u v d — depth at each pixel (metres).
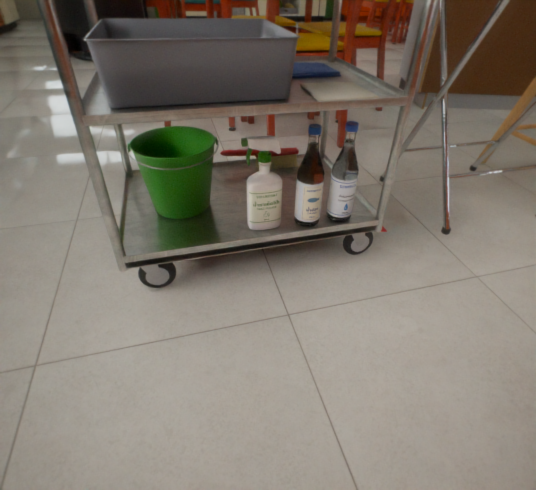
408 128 2.106
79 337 0.876
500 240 1.244
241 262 1.114
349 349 0.870
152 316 0.934
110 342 0.867
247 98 0.817
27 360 0.821
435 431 0.720
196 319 0.930
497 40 2.172
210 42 0.723
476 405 0.766
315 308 0.972
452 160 1.764
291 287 1.033
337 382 0.799
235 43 0.737
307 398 0.768
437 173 1.646
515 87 2.325
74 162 1.633
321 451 0.684
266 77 0.798
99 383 0.781
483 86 2.327
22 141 1.804
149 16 5.907
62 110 2.192
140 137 1.008
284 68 0.796
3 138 1.827
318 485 0.639
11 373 0.794
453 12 2.096
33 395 0.756
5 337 0.869
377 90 0.929
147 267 0.950
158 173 0.922
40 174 1.533
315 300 0.995
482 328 0.933
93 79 0.888
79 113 0.662
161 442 0.689
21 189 1.429
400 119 0.862
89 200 1.378
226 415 0.734
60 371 0.802
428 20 0.738
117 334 0.886
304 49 1.614
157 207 1.023
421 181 1.578
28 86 2.583
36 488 0.623
